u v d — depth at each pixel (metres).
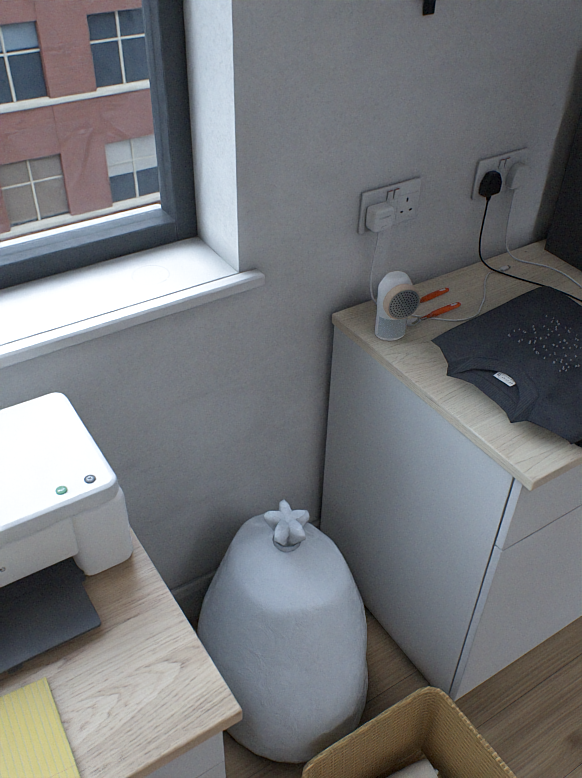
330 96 1.270
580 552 1.573
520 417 1.241
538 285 1.644
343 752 1.454
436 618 1.608
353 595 1.505
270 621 1.422
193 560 1.784
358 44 1.243
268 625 1.426
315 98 1.255
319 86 1.247
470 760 1.495
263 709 1.499
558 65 1.530
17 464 1.045
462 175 1.555
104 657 1.007
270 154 1.268
